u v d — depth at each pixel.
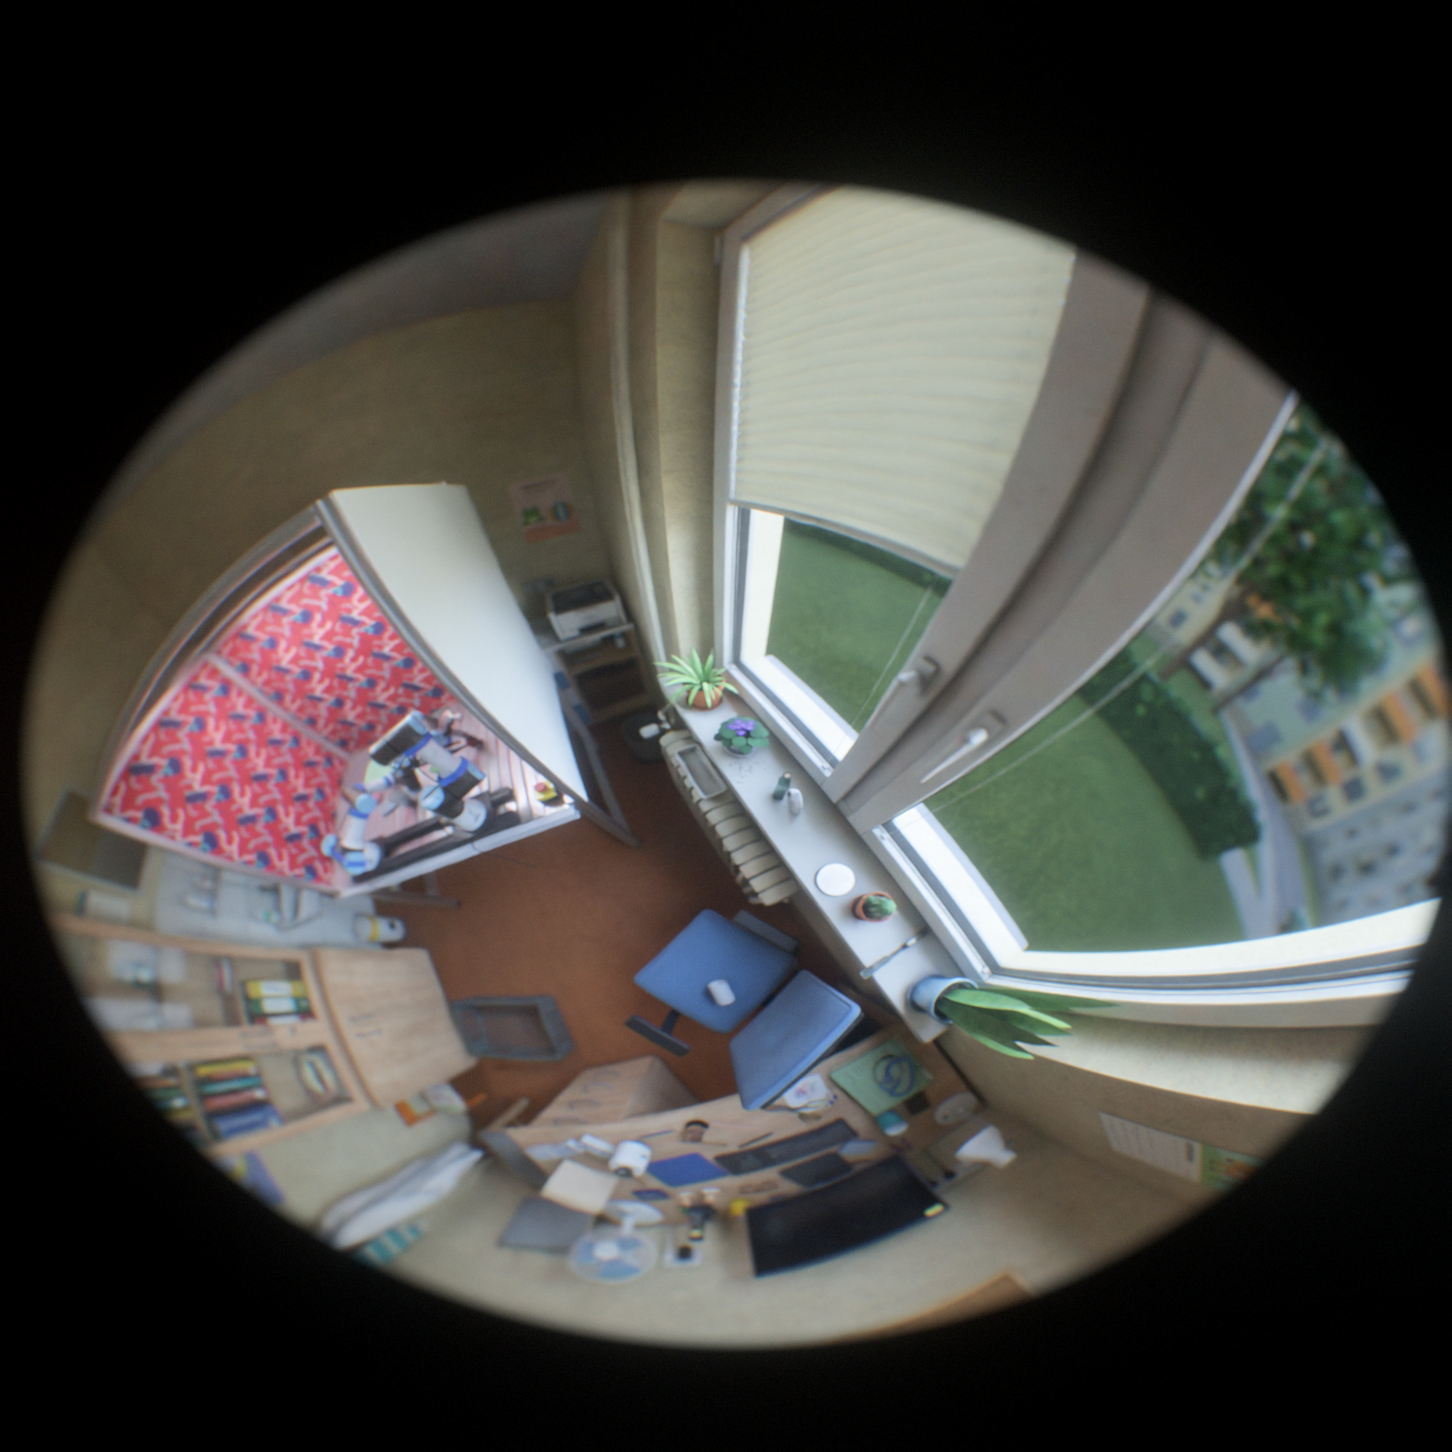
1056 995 0.261
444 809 0.683
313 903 0.583
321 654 0.543
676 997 0.870
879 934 0.673
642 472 0.512
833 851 0.808
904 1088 0.442
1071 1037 0.197
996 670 0.307
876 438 0.193
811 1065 0.429
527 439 0.569
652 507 0.594
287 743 0.558
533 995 1.099
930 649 0.360
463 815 0.755
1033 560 0.177
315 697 0.632
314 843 0.594
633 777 1.909
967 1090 0.396
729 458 0.396
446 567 0.369
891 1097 0.425
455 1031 0.786
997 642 0.286
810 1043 0.474
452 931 1.229
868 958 0.636
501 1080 0.691
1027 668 0.253
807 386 0.164
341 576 0.402
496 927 1.299
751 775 0.935
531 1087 0.709
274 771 0.469
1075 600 0.165
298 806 0.565
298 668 0.493
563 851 1.609
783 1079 0.395
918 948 0.643
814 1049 0.448
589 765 1.945
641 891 1.515
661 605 0.971
